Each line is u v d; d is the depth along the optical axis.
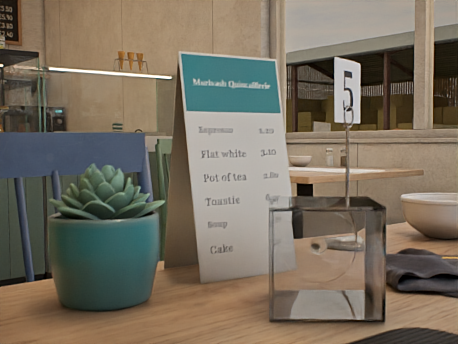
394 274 0.475
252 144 0.545
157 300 0.449
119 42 4.652
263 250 0.535
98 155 1.107
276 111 0.564
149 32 4.314
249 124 0.546
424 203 0.699
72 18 5.268
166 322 0.394
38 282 0.510
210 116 0.525
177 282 0.507
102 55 4.874
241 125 0.541
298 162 2.786
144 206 0.429
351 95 0.678
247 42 3.503
